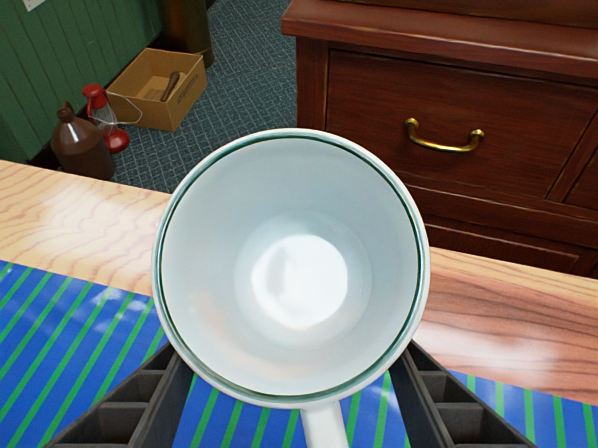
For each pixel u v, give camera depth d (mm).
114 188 567
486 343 430
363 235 212
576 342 431
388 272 177
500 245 769
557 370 413
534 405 392
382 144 682
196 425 382
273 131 150
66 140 1494
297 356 196
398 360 148
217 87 2052
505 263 491
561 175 635
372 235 194
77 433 110
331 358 173
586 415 386
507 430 110
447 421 119
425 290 137
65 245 508
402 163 697
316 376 147
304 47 602
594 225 679
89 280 478
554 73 510
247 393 134
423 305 137
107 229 523
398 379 147
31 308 455
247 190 181
